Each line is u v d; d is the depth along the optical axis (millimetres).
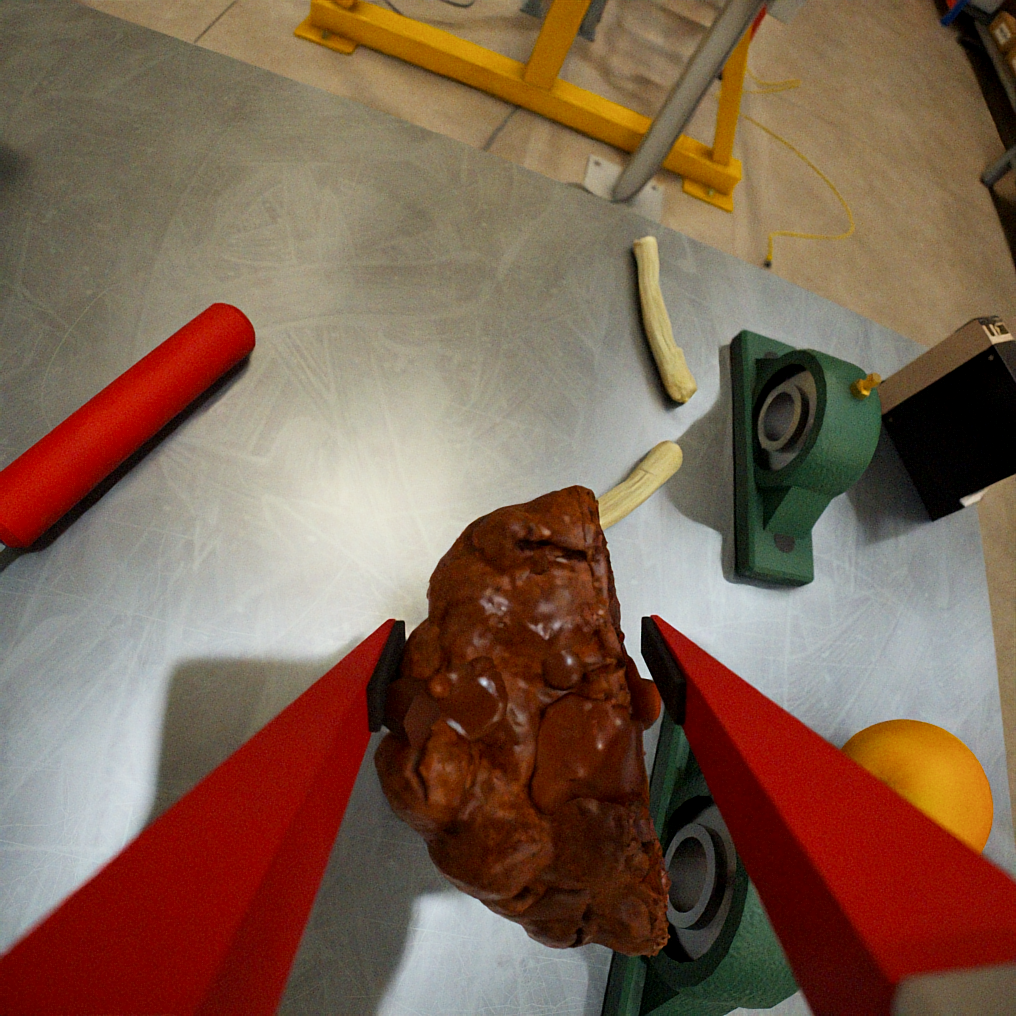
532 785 116
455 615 123
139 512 232
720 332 381
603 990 209
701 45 1343
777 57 2499
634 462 319
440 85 1708
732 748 87
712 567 307
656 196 1779
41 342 246
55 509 205
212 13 1556
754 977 172
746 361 359
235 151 323
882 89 2746
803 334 407
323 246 315
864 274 1984
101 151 295
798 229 1964
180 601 224
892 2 3448
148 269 277
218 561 235
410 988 192
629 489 296
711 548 312
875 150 2421
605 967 213
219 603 228
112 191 288
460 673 118
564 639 121
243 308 285
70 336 251
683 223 1778
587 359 338
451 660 120
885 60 2940
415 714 113
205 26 1527
